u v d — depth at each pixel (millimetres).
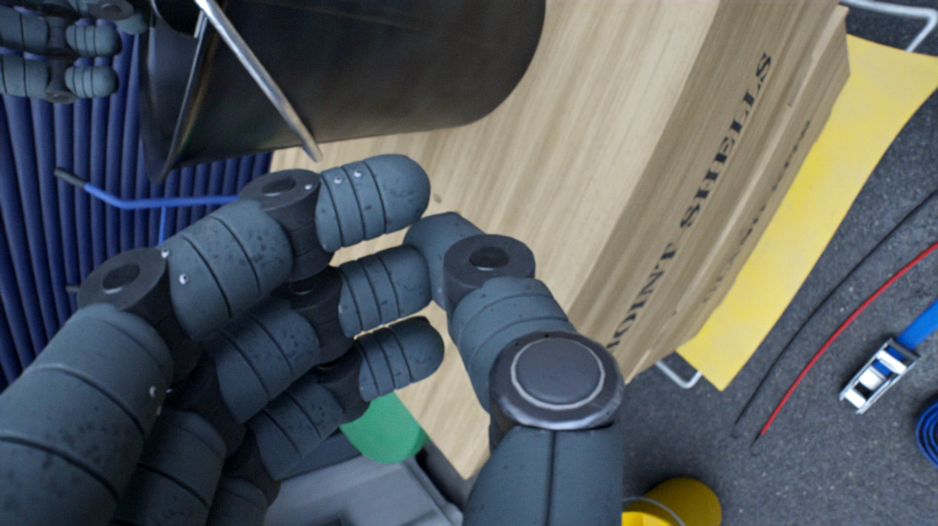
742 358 919
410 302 172
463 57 322
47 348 84
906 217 736
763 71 383
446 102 358
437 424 511
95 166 1683
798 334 922
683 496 1035
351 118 314
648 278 475
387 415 1071
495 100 395
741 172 498
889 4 652
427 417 522
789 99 488
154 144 327
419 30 278
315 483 1584
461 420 482
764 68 381
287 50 226
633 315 516
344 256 614
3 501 60
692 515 966
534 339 131
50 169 1551
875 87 669
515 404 114
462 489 1816
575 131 359
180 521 97
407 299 171
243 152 307
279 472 157
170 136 338
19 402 71
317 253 145
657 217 398
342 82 271
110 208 1836
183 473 106
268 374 141
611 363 122
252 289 127
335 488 1617
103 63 1475
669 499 1022
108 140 1670
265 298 156
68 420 72
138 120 1715
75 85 293
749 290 901
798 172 773
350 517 1551
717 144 399
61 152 1547
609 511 94
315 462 1656
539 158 386
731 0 276
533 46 369
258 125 265
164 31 365
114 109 1611
